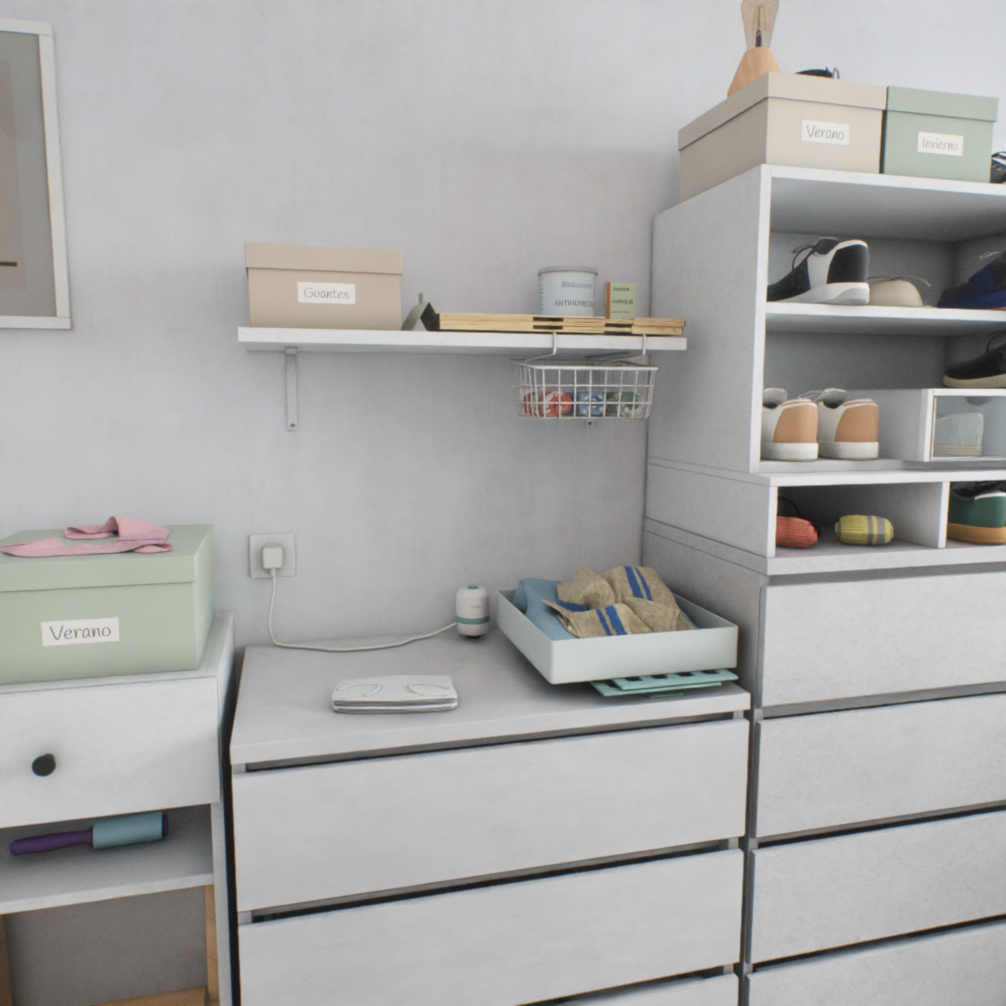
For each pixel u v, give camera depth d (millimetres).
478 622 1614
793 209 1547
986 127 1420
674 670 1341
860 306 1440
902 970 1492
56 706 1141
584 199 1671
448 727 1209
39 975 1551
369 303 1355
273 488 1582
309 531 1609
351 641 1614
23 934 1534
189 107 1465
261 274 1303
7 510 1467
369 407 1610
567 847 1284
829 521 1693
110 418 1493
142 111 1446
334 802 1178
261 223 1519
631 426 1758
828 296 1418
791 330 1753
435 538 1677
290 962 1190
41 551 1226
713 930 1374
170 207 1476
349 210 1556
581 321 1420
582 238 1680
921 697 1491
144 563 1191
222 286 1515
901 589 1389
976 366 1611
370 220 1568
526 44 1604
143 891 1234
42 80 1383
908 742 1433
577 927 1306
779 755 1366
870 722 1406
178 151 1469
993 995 1558
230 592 1585
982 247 1809
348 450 1610
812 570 1339
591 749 1274
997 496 1435
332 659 1504
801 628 1347
